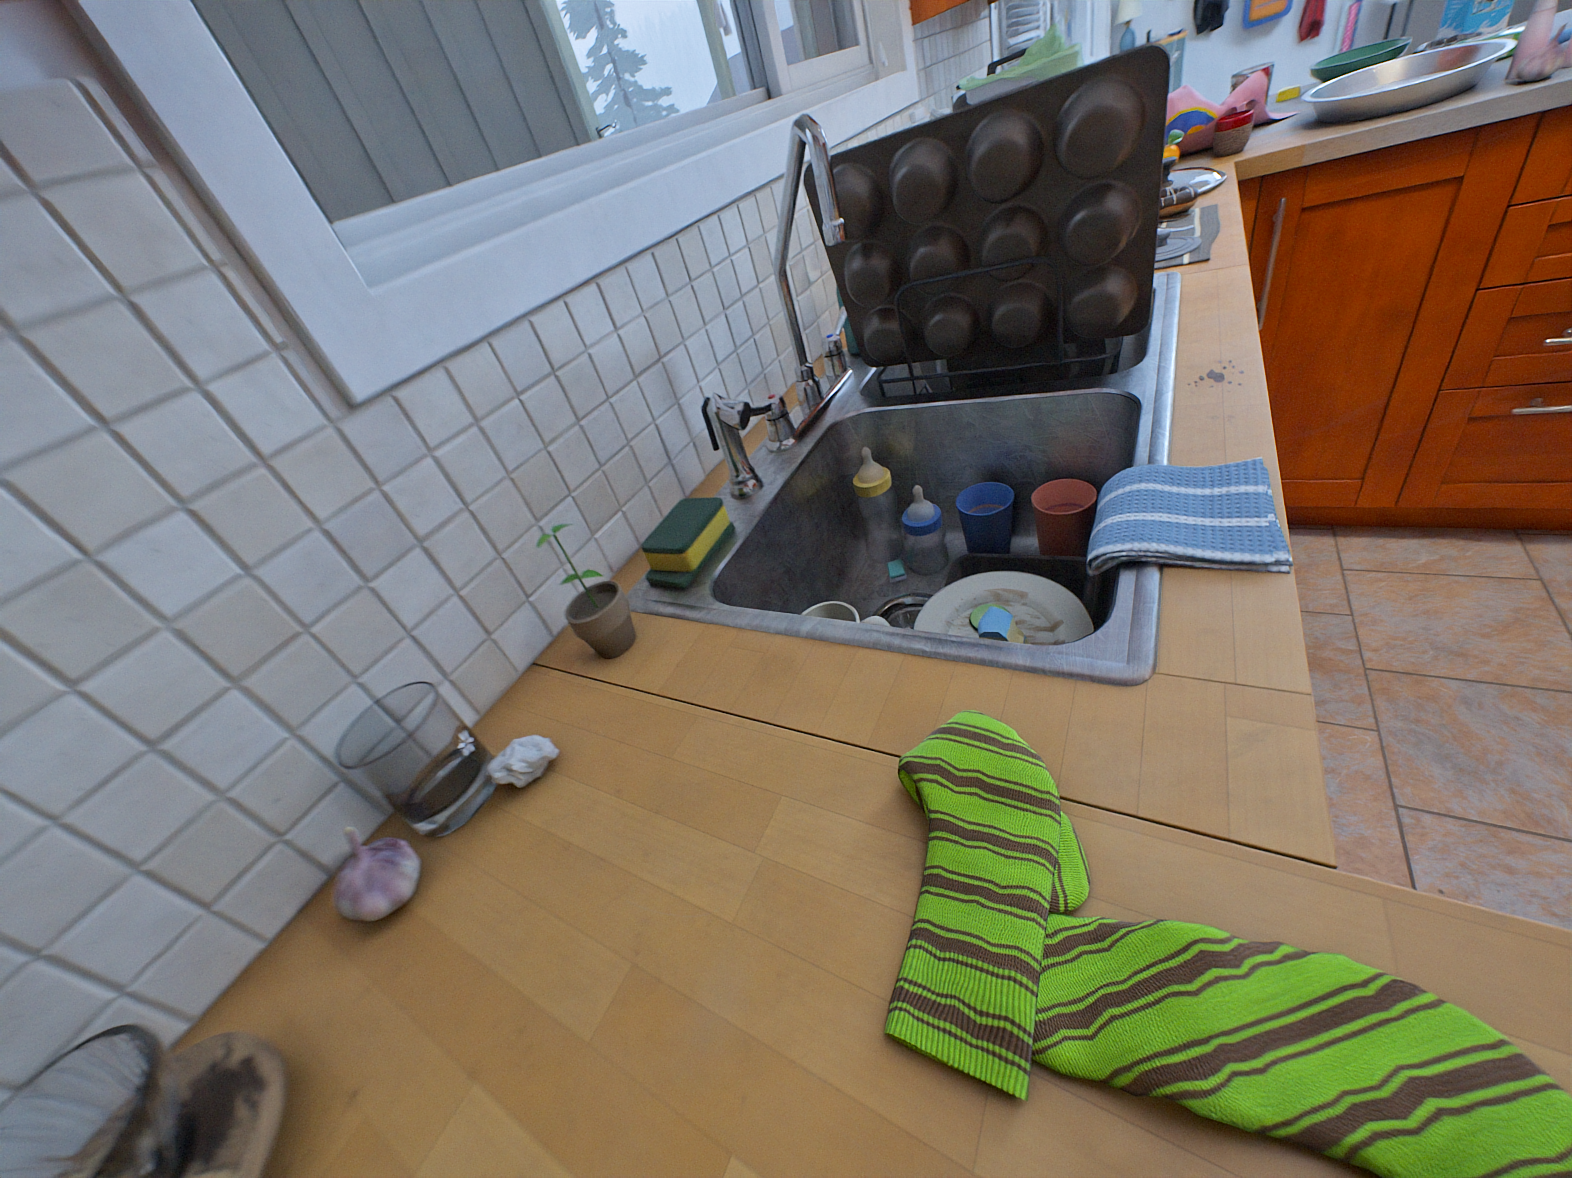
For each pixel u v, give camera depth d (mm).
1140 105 547
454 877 441
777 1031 302
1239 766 329
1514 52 1045
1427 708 1204
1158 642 405
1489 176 1083
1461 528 1494
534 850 436
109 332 353
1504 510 1430
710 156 780
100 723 363
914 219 683
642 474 736
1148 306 692
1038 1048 260
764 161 882
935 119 620
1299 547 1606
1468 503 1390
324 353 439
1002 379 853
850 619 696
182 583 389
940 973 288
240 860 427
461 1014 360
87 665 356
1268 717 344
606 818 438
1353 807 1114
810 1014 303
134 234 358
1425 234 1167
